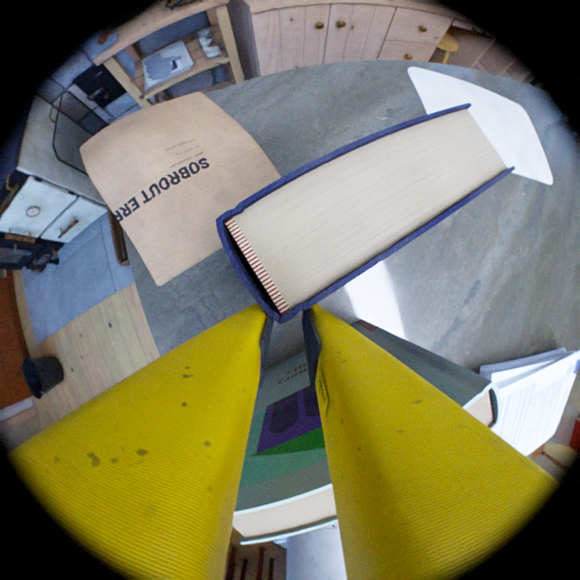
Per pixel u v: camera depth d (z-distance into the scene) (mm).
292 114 284
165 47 582
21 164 373
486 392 77
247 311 82
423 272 291
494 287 292
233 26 613
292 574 163
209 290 294
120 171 210
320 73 279
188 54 587
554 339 295
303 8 403
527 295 292
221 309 294
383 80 279
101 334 1155
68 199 678
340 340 60
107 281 1138
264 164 283
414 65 276
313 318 84
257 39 515
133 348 1156
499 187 285
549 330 294
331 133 285
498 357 296
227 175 277
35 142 423
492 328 294
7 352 909
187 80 943
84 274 1137
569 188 280
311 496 79
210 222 284
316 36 552
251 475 102
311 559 179
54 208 657
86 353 1161
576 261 287
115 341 1156
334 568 161
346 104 282
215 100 282
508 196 285
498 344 295
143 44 549
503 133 277
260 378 60
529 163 279
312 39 567
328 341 60
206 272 293
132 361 1160
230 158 275
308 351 74
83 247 1130
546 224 286
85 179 769
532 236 287
